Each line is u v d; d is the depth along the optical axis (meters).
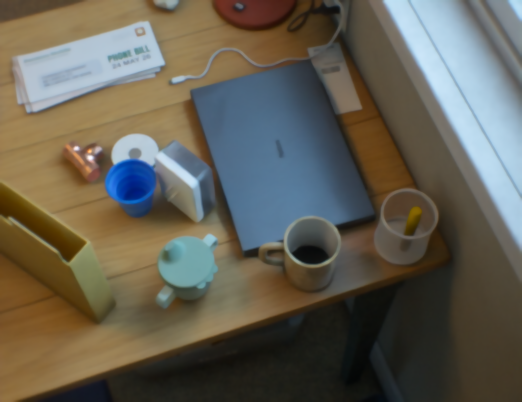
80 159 1.326
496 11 1.090
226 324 1.217
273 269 1.260
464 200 1.162
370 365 1.954
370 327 1.570
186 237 1.196
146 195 1.235
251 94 1.389
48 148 1.370
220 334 1.213
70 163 1.355
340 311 2.020
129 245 1.282
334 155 1.329
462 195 1.164
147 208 1.295
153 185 1.243
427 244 1.267
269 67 1.448
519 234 0.965
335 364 1.955
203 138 1.377
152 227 1.297
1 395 1.169
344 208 1.281
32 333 1.213
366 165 1.349
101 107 1.410
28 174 1.346
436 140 1.197
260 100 1.383
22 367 1.188
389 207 1.250
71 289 1.136
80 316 1.225
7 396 1.168
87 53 1.452
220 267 1.262
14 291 1.246
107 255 1.274
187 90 1.426
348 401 1.912
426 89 1.085
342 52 1.463
